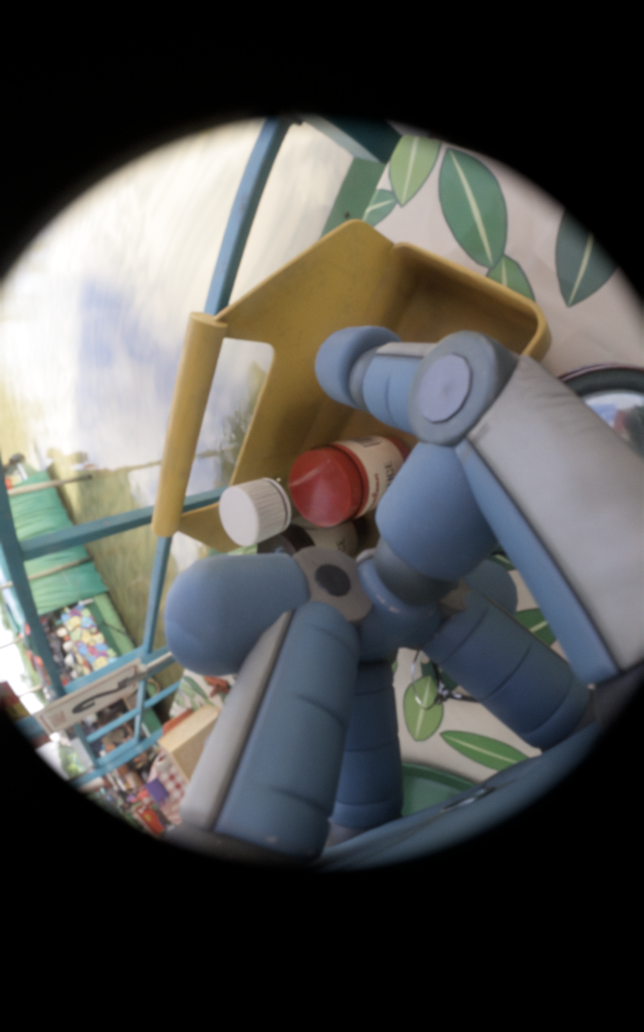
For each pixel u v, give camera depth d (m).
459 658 0.078
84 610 5.240
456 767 0.280
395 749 0.079
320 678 0.053
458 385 0.054
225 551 0.270
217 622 0.057
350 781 0.074
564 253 0.155
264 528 0.143
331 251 0.142
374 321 0.201
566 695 0.069
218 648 0.057
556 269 0.160
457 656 0.078
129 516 0.902
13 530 0.635
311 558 0.076
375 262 0.165
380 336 0.092
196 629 0.057
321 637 0.060
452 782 0.279
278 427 0.206
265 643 0.058
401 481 0.064
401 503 0.063
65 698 0.213
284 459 0.237
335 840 0.071
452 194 0.182
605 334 0.154
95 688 0.234
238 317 0.134
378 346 0.092
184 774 0.504
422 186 0.191
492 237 0.176
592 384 0.123
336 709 0.052
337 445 0.189
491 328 0.187
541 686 0.070
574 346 0.166
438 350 0.059
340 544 0.243
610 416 0.114
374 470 0.191
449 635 0.080
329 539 0.235
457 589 0.086
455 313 0.198
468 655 0.077
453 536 0.057
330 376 0.099
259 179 0.515
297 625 0.061
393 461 0.210
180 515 0.188
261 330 0.147
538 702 0.069
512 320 0.178
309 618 0.063
